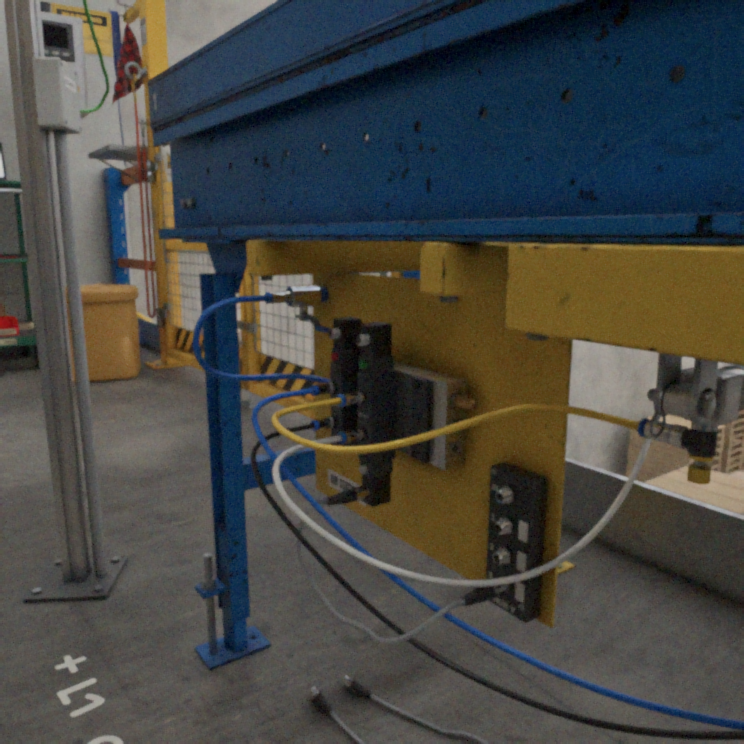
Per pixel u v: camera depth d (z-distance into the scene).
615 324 0.369
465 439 0.660
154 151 2.894
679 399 0.364
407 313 0.711
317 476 0.920
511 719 0.839
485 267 0.503
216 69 0.765
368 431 0.687
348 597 1.127
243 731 0.817
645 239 0.356
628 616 1.068
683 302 0.335
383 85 0.563
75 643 0.993
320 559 0.628
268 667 0.941
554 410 0.473
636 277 0.355
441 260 0.481
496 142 0.468
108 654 0.968
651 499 1.223
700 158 0.352
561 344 0.549
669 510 1.195
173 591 1.143
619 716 0.843
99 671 0.929
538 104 0.434
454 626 1.042
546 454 0.576
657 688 0.895
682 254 0.332
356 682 0.887
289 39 0.625
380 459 0.699
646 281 0.350
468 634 1.021
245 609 0.957
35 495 1.565
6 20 0.963
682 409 0.362
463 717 0.842
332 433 0.747
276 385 2.253
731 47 0.332
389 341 0.681
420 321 0.695
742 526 1.089
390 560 1.257
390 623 0.594
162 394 2.578
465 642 1.001
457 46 0.487
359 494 0.697
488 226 0.449
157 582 1.173
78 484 1.134
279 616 1.069
